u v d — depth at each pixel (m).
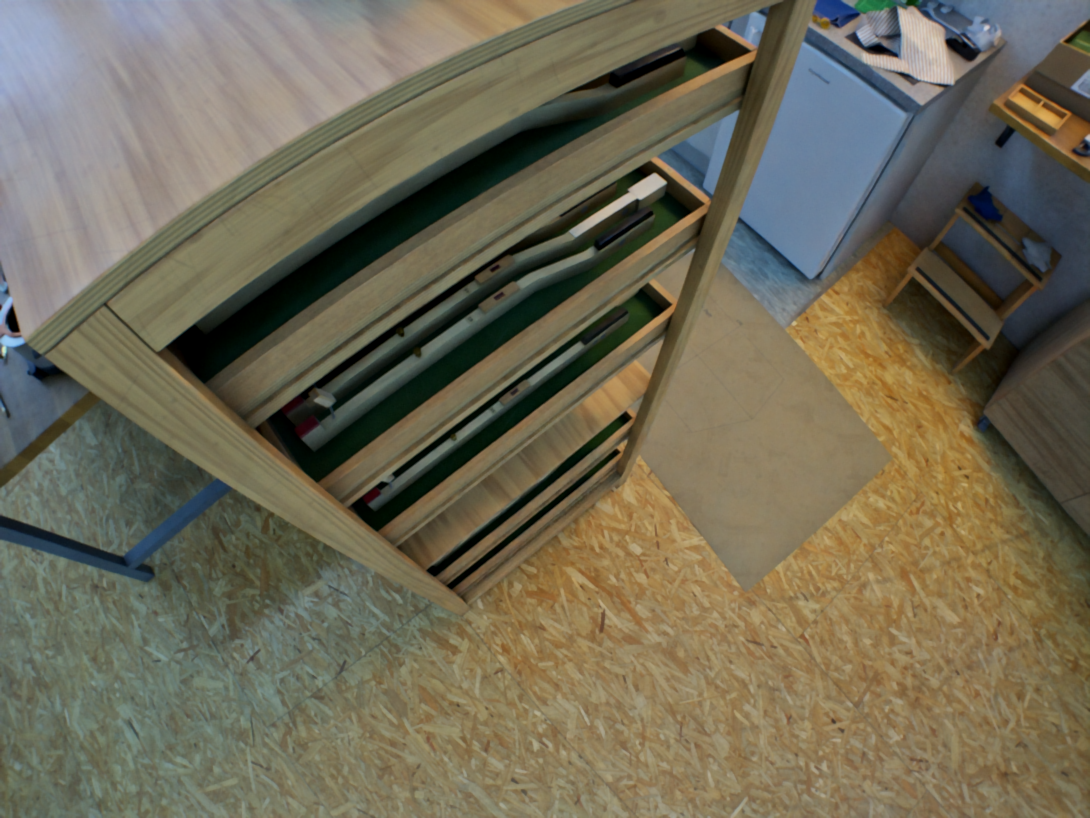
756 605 1.657
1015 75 1.403
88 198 0.239
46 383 1.004
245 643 1.621
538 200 0.467
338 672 1.597
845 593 1.659
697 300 0.873
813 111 1.533
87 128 0.261
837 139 1.531
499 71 0.294
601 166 0.487
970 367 1.943
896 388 1.911
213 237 0.253
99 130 0.259
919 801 1.399
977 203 1.603
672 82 0.529
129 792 1.425
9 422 0.972
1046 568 1.648
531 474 1.149
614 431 1.421
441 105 0.288
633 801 1.457
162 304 0.258
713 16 0.364
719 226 0.705
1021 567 1.655
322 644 1.626
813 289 2.060
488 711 1.560
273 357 0.393
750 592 1.672
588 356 0.955
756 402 1.892
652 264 0.737
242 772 1.472
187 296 0.267
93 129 0.260
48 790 1.418
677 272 2.080
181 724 1.517
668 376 1.120
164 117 0.258
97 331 0.238
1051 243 1.531
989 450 1.818
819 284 2.069
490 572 1.707
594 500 1.654
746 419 1.871
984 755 1.435
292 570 1.707
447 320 0.701
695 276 0.816
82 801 1.409
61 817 1.391
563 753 1.514
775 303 2.036
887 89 1.275
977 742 1.452
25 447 0.953
